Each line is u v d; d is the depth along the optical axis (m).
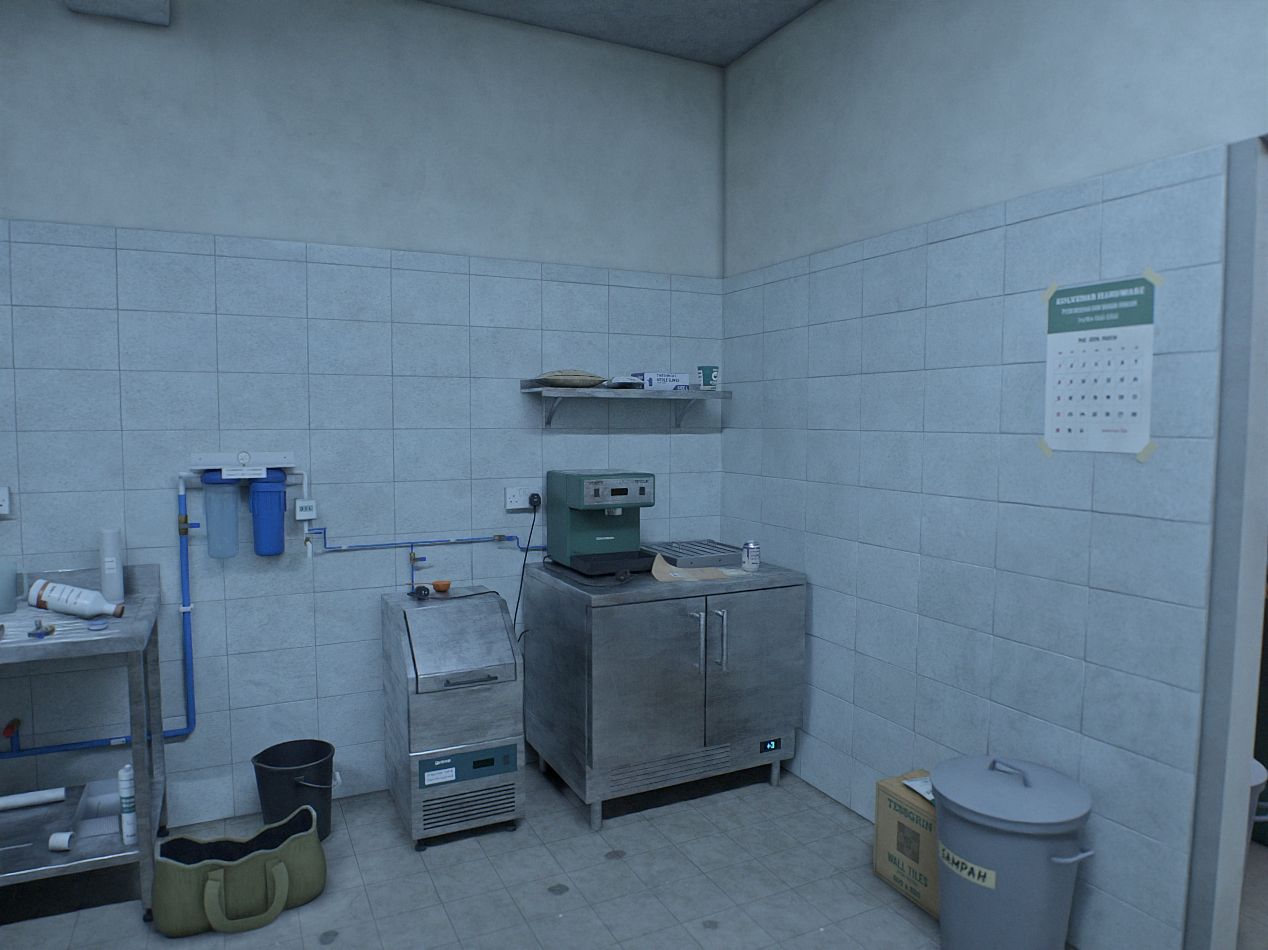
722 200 3.722
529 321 3.341
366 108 3.017
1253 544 1.851
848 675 3.037
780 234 3.351
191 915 2.227
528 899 2.463
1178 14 1.903
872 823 2.934
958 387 2.539
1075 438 2.184
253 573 2.936
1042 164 2.257
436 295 3.167
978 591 2.491
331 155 2.973
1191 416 1.909
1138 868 2.046
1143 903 2.034
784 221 3.324
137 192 2.707
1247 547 1.840
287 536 2.980
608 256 3.489
